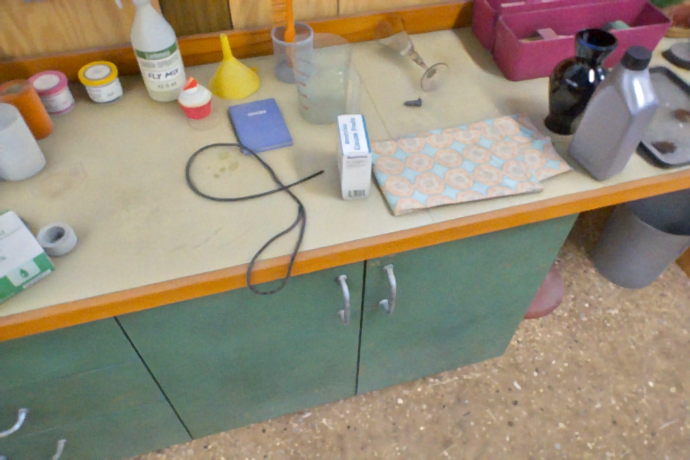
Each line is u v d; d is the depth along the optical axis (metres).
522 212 0.952
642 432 1.548
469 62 1.252
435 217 0.938
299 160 1.027
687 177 1.019
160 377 1.096
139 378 1.075
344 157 0.880
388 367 1.389
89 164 1.012
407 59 1.256
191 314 0.956
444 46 1.295
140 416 1.204
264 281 0.890
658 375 1.661
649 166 1.030
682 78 1.180
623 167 0.996
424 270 1.067
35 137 1.046
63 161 1.016
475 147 1.043
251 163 1.020
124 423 1.208
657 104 0.887
